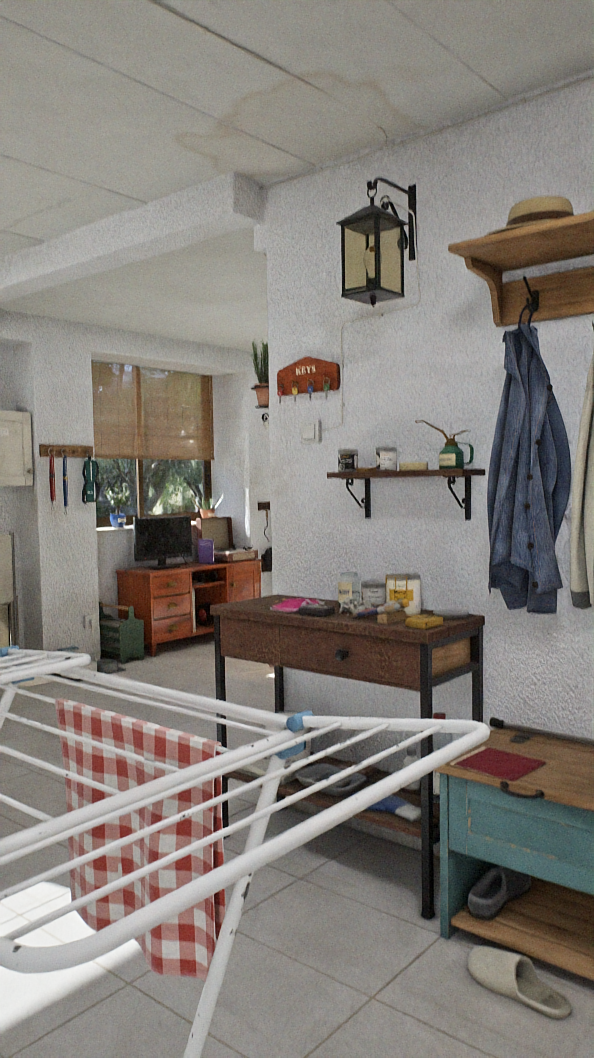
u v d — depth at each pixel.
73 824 0.658
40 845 0.567
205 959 0.877
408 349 2.559
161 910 0.422
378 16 1.867
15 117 2.359
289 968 2.005
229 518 6.666
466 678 2.492
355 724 0.831
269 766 0.894
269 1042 1.741
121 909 0.972
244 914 2.261
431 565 2.550
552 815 1.913
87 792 0.985
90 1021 1.819
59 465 5.218
